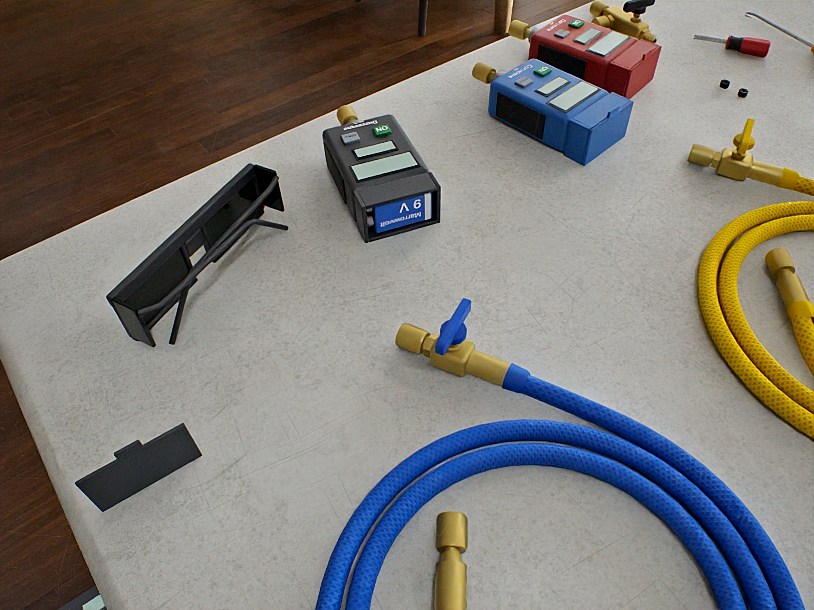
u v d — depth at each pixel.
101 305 0.439
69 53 2.204
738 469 0.348
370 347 0.410
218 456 0.362
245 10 2.371
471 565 0.319
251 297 0.440
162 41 2.233
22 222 1.619
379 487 0.335
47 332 0.424
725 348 0.390
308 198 0.507
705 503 0.324
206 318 0.429
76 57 2.182
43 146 1.837
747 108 0.576
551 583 0.312
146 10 2.404
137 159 1.778
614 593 0.308
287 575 0.318
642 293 0.433
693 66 0.626
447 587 0.297
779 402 0.363
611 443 0.348
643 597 0.306
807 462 0.349
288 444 0.366
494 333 0.414
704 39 0.653
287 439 0.368
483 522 0.333
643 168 0.521
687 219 0.480
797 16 0.695
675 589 0.308
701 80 0.608
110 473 0.324
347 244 0.471
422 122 0.571
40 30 2.334
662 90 0.598
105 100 1.989
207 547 0.328
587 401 0.365
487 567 0.318
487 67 0.582
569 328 0.415
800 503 0.334
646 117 0.569
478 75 0.587
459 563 0.305
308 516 0.338
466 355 0.382
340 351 0.408
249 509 0.341
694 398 0.378
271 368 0.401
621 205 0.492
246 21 2.310
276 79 2.035
